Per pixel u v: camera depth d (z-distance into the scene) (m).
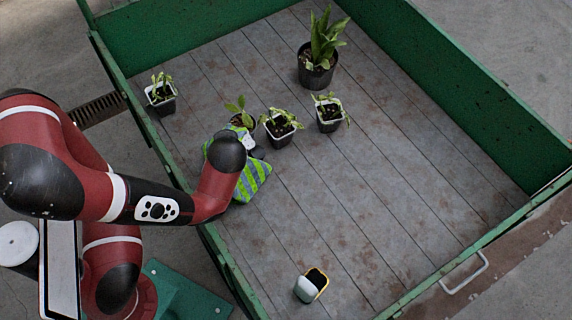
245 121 1.412
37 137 0.638
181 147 1.467
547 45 2.507
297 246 1.310
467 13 2.622
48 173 0.613
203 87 1.598
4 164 0.604
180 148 1.465
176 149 1.467
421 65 1.549
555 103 2.299
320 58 1.485
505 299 1.791
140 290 1.221
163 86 1.462
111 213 0.717
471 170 1.451
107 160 2.074
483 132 1.443
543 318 1.756
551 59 2.454
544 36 2.542
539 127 1.235
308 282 1.150
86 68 2.349
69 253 0.875
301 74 1.551
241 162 0.951
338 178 1.426
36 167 0.606
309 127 1.521
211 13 1.595
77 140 0.815
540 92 2.334
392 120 1.540
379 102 1.577
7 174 0.596
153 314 1.230
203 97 1.576
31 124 0.647
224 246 1.029
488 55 2.457
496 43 2.504
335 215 1.362
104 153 2.092
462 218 1.365
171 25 1.531
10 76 2.313
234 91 1.592
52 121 0.681
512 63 2.432
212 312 1.732
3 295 1.757
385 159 1.464
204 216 0.919
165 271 1.808
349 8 1.759
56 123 0.689
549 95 2.325
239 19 1.703
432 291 1.802
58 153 0.647
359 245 1.315
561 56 2.467
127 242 0.968
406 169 1.447
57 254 0.816
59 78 2.312
